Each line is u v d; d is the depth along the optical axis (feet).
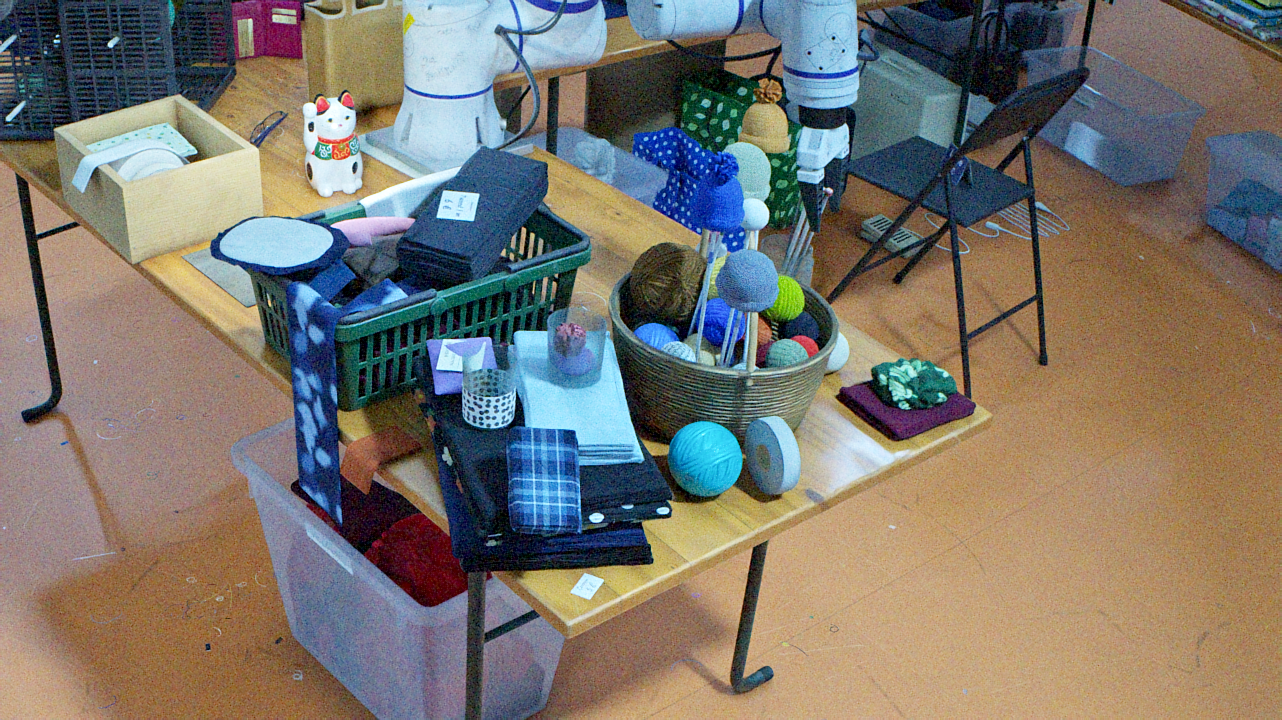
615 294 6.408
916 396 6.450
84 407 11.235
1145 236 13.239
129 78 9.521
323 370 6.436
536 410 5.830
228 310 7.344
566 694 8.920
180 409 11.155
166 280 7.594
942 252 12.808
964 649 9.095
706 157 12.598
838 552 9.782
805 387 6.144
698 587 9.562
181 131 8.359
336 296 6.875
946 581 9.557
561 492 5.514
